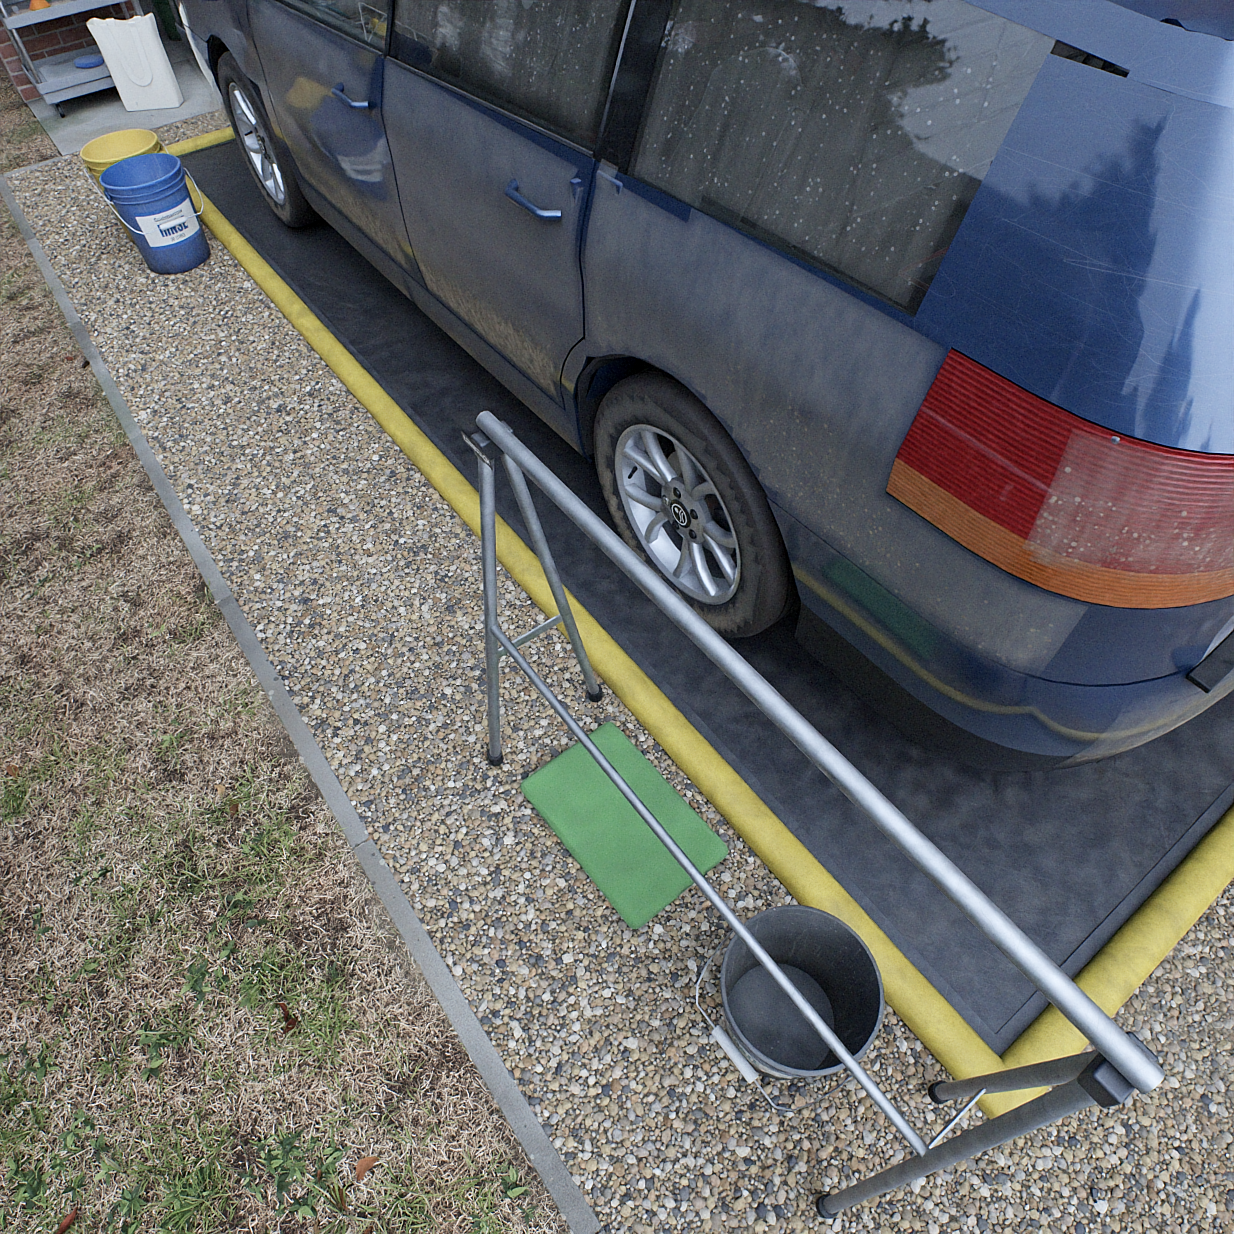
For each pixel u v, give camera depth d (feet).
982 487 3.681
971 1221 4.384
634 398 5.756
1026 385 3.398
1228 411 3.066
